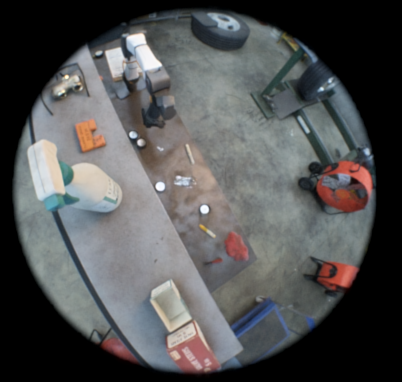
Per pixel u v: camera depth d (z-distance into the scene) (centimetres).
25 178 141.8
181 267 41.4
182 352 31.8
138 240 40.4
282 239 191.6
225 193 186.3
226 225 89.8
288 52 273.5
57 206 15.7
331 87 193.5
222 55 228.3
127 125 88.1
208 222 88.0
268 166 206.1
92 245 37.7
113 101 88.9
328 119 256.5
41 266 131.4
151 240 41.0
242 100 217.7
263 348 133.0
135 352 38.6
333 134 251.7
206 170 93.3
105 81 90.1
